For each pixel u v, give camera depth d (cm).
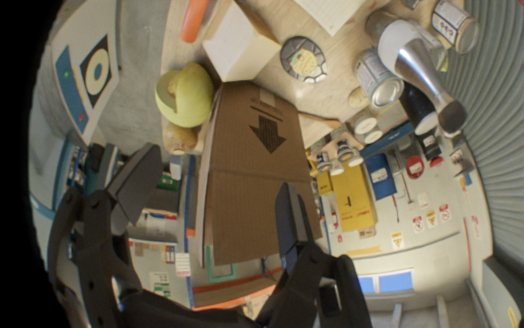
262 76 32.2
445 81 98.6
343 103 45.7
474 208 95.4
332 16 21.4
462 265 111.8
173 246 172.4
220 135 21.5
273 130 31.5
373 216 273.9
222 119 22.8
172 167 55.2
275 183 26.0
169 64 21.2
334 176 366.5
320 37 25.7
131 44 46.4
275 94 38.1
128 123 102.2
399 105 188.2
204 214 15.7
